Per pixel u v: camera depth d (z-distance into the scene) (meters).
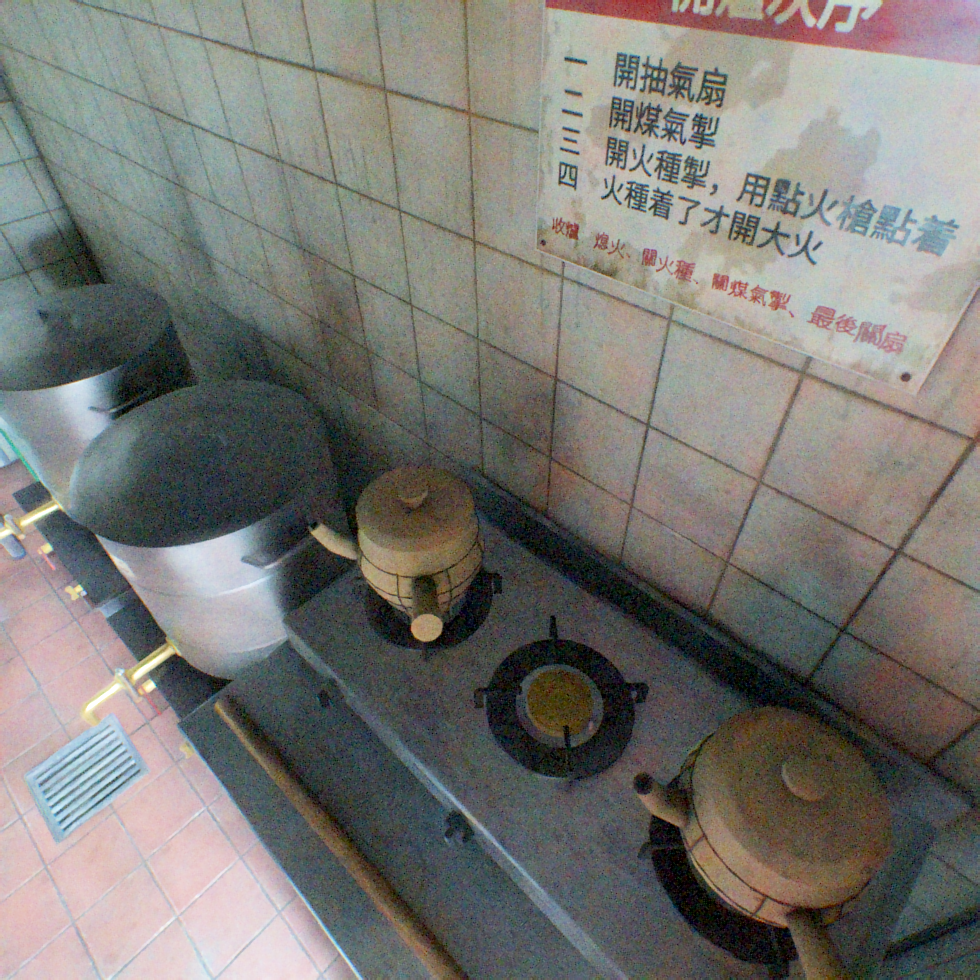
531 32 0.643
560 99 0.653
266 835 0.829
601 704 0.844
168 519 1.015
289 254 1.239
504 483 1.137
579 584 1.090
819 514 0.711
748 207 0.580
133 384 1.381
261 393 1.244
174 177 1.417
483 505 1.192
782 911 0.560
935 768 0.792
